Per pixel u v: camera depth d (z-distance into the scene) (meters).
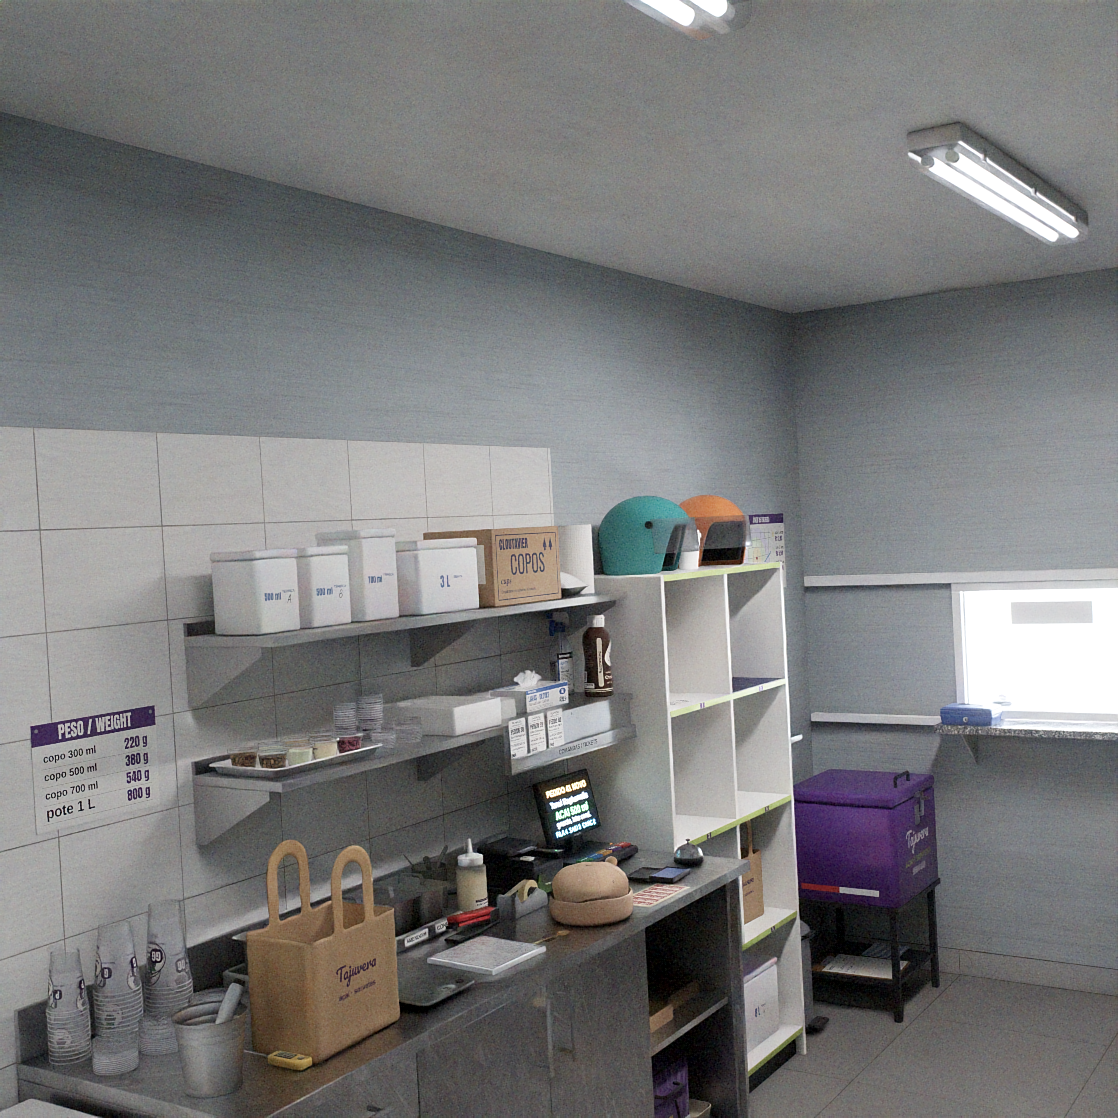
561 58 2.503
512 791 3.975
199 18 2.230
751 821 4.822
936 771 5.512
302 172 3.177
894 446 5.540
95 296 2.812
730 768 4.387
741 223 3.964
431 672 3.681
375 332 3.535
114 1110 2.457
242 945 3.073
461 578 3.410
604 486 4.457
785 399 5.678
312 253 3.349
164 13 2.203
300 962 2.519
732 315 5.285
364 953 2.634
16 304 2.658
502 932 3.277
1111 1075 4.468
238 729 3.098
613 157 3.187
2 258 2.636
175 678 2.952
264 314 3.207
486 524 3.909
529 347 4.120
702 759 4.441
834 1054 4.749
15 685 2.628
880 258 4.623
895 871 4.981
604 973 3.267
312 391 3.334
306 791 3.273
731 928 3.876
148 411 2.915
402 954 3.147
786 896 4.763
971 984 5.379
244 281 3.158
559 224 3.851
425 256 3.716
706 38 2.441
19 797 2.629
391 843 3.524
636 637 4.066
